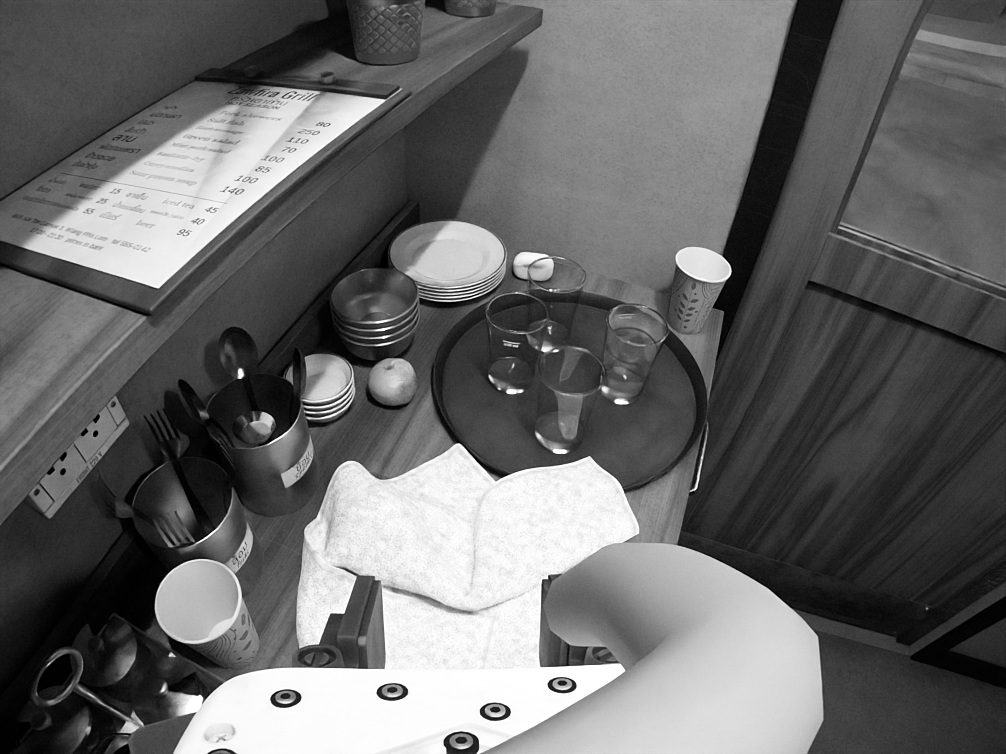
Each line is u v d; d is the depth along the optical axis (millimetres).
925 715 1323
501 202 986
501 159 930
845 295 912
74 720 432
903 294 853
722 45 690
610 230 948
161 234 327
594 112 823
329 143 404
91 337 277
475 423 766
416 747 89
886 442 1070
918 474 1087
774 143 741
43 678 483
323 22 637
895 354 941
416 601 604
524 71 815
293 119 430
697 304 849
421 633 582
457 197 1009
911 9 598
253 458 586
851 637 1482
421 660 563
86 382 261
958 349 880
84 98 406
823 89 706
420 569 577
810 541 1345
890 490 1145
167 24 452
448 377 815
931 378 939
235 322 710
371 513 584
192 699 461
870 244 832
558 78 806
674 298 873
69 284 299
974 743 1276
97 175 377
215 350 689
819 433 1124
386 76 509
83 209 347
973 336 841
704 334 904
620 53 749
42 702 367
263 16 559
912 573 1286
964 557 1172
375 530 579
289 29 606
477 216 1022
